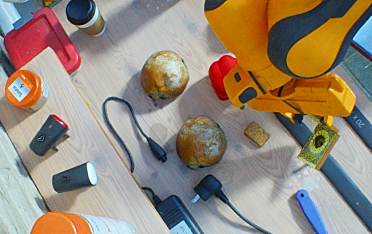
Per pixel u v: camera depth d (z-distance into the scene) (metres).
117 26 1.139
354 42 1.175
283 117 1.011
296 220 0.969
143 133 1.057
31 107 0.868
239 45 0.735
